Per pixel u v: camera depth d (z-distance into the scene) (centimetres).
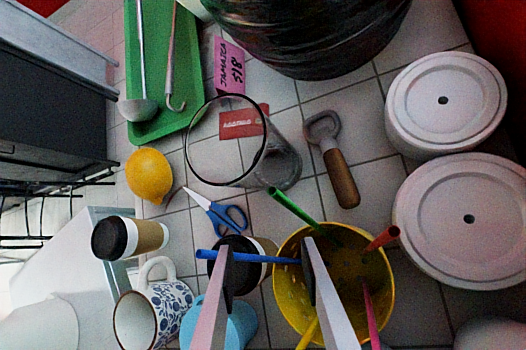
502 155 27.8
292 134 38.5
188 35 50.2
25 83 135.9
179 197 45.6
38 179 176.0
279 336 35.0
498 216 23.7
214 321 10.1
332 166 32.3
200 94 44.1
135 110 45.2
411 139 26.7
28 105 134.9
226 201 41.5
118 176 176.5
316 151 36.6
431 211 26.0
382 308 23.2
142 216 48.7
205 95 46.5
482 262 23.7
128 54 54.2
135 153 42.7
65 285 60.1
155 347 34.0
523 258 22.2
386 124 30.3
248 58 43.8
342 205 30.8
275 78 41.1
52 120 144.4
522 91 24.4
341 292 32.4
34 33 144.2
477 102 25.0
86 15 227.0
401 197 27.1
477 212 24.4
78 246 60.0
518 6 21.8
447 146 25.3
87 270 57.5
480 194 24.5
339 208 34.2
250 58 43.6
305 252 13.8
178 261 43.7
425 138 26.0
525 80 23.6
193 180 44.9
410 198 26.6
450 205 25.4
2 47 128.6
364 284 28.4
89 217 59.8
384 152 32.9
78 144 155.0
